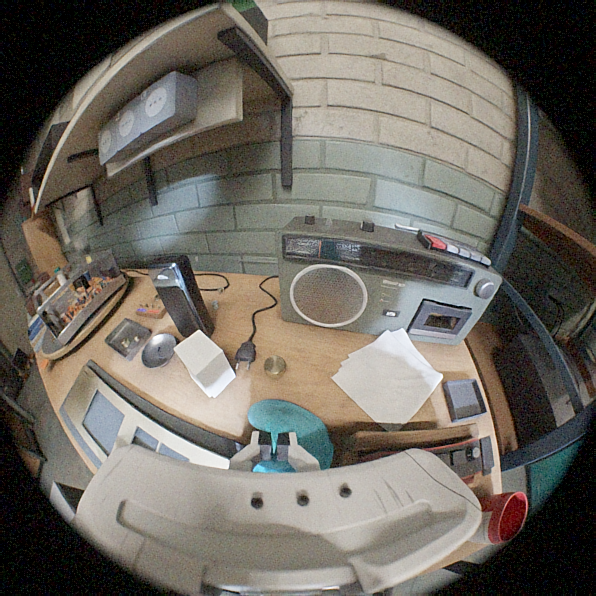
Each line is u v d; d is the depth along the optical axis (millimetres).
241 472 69
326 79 176
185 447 162
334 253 250
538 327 147
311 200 375
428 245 217
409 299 266
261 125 266
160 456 62
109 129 89
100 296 325
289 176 331
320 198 367
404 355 293
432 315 298
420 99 154
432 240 212
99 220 452
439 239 227
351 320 320
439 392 235
